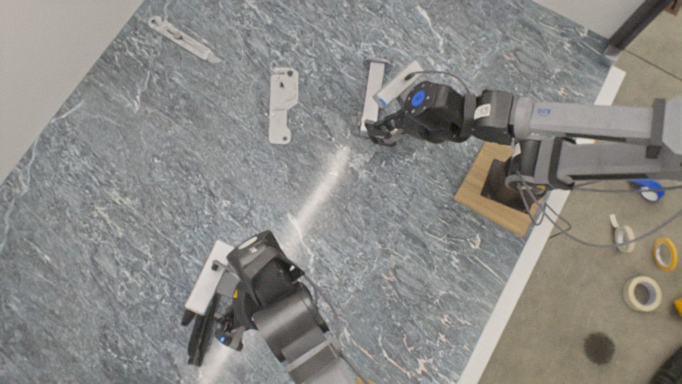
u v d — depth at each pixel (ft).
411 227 3.252
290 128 3.408
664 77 6.601
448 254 3.212
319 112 3.440
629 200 6.175
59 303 3.101
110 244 3.197
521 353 5.710
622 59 6.657
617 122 2.183
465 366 3.057
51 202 3.258
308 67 3.522
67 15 3.068
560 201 3.319
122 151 3.351
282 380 3.010
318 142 3.386
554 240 6.039
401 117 2.964
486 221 3.269
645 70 6.622
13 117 3.091
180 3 3.636
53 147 3.352
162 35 3.569
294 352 1.659
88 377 2.996
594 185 6.217
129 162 3.333
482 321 3.112
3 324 3.064
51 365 3.010
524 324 5.790
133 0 3.536
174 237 3.214
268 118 3.424
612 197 6.182
